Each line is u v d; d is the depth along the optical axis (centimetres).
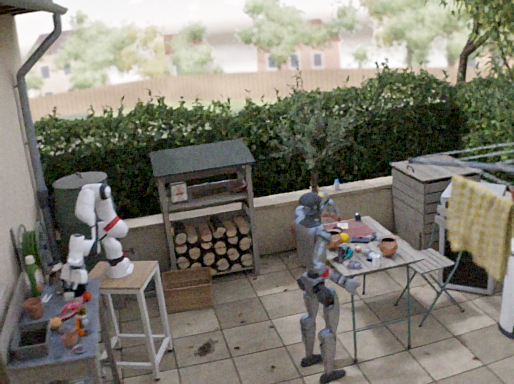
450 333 399.5
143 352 413.8
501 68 698.4
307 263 341.0
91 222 326.1
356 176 628.0
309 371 375.4
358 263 360.9
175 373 385.6
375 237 402.5
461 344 384.4
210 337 427.8
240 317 453.1
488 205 176.0
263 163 595.8
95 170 553.2
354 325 372.1
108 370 393.5
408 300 378.7
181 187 493.3
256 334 426.6
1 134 368.6
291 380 367.7
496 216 172.0
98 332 303.9
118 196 550.7
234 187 518.7
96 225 326.4
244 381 371.2
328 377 360.4
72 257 309.5
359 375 365.4
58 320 294.3
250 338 422.0
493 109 549.3
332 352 354.6
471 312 423.2
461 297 447.2
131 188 557.7
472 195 185.2
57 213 458.4
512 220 167.1
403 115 604.3
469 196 186.0
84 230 453.3
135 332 442.5
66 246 463.5
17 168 407.3
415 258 367.8
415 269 406.7
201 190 524.3
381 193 578.5
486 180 580.4
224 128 569.3
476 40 716.9
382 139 615.1
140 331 443.6
